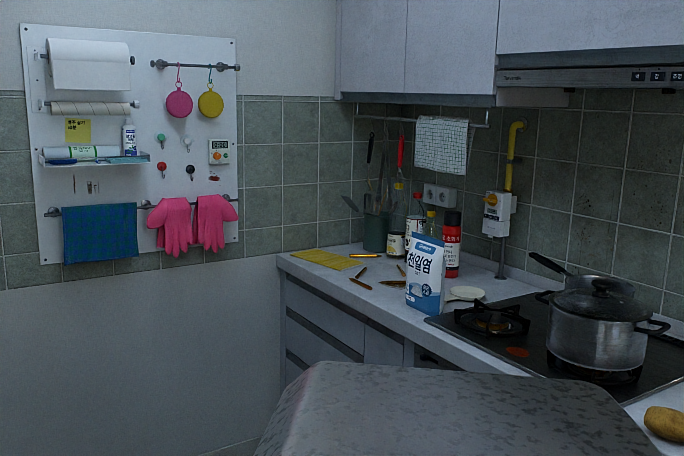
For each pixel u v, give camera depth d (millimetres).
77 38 1870
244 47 2174
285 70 2278
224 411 2421
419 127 2043
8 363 1951
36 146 1866
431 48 1908
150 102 2025
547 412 1024
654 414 1154
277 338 2490
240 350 2406
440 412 1016
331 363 1190
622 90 1745
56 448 2087
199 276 2251
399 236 2348
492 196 2044
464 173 1901
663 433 1135
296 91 2319
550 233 2007
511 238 2152
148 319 2176
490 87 1718
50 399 2045
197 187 2171
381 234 2438
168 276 2186
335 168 2483
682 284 1654
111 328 2110
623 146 1759
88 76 1789
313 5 2288
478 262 2284
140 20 1967
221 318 2333
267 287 2417
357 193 2567
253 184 2297
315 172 2435
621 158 1768
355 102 2473
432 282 1746
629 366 1318
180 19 2034
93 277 2045
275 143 2315
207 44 2091
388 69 2102
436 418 997
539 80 1578
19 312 1940
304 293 2275
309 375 1156
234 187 2248
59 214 1892
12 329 1938
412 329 1706
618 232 1800
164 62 1972
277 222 2385
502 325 1644
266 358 2480
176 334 2246
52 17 1830
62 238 1958
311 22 2297
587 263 1899
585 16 1445
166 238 2074
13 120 1827
